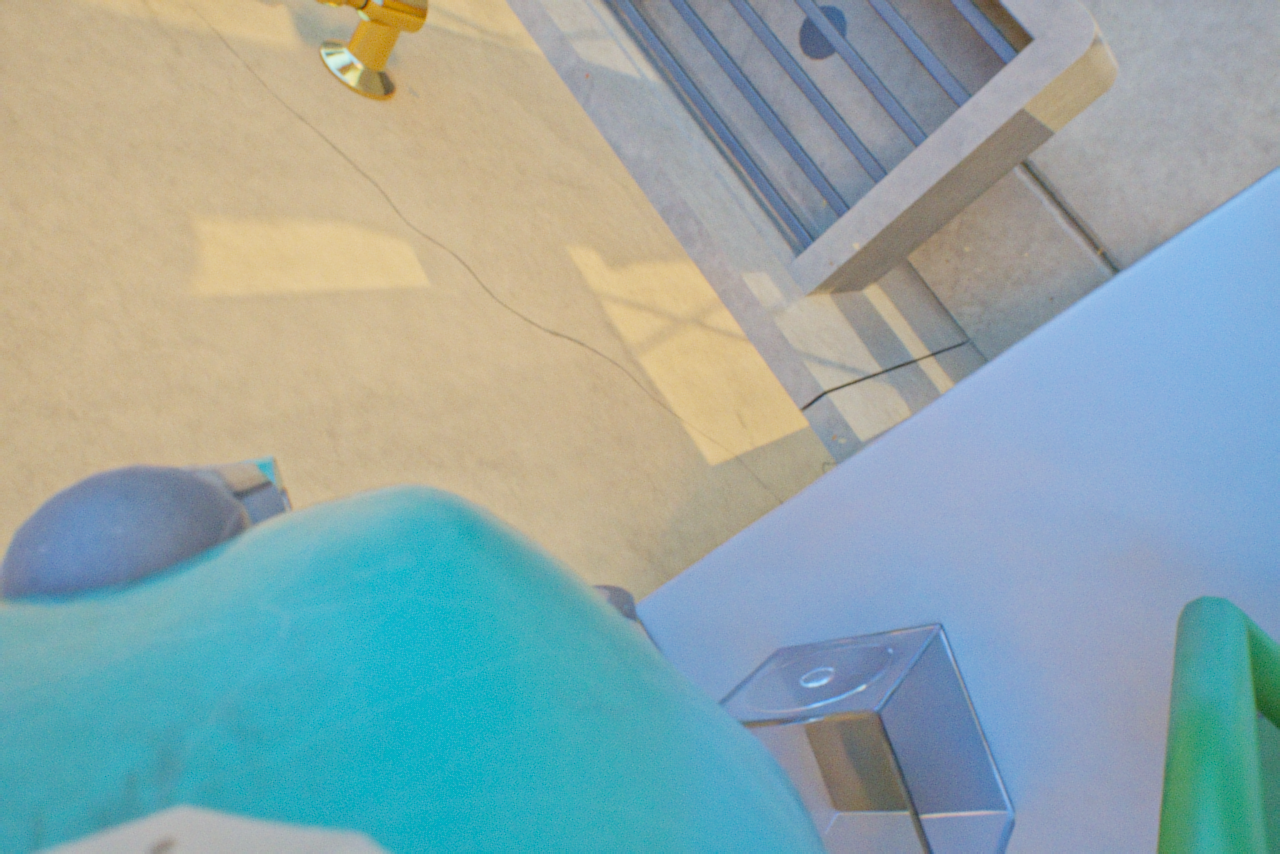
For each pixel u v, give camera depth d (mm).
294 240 427
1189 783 142
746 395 650
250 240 407
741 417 624
